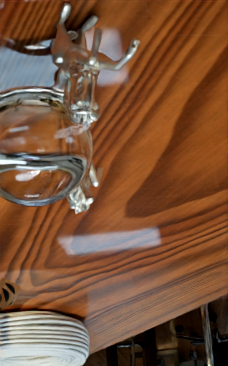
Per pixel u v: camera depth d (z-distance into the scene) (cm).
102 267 57.0
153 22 26.3
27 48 27.6
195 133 35.4
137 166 38.9
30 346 67.2
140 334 407.1
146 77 30.2
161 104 32.5
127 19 26.1
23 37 26.8
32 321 68.2
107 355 334.8
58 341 68.4
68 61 24.0
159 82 30.6
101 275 59.3
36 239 49.7
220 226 49.1
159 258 55.5
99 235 49.5
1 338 67.8
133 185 41.4
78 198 29.2
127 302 69.1
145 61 28.9
